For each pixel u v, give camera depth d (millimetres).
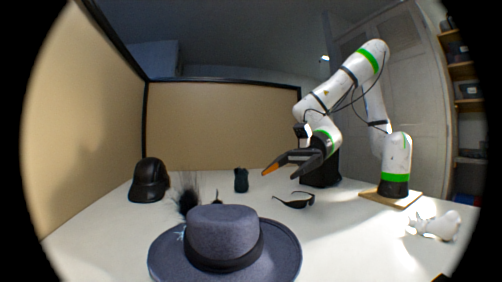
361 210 481
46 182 189
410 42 757
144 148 1106
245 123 1359
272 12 1868
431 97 700
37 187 147
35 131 150
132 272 195
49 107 202
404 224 322
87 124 423
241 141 1355
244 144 1363
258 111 1387
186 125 1225
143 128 1104
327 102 591
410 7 604
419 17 571
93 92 440
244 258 249
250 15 1948
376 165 1257
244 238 261
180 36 2323
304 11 1778
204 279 219
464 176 671
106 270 169
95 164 482
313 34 2332
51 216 180
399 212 401
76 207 317
